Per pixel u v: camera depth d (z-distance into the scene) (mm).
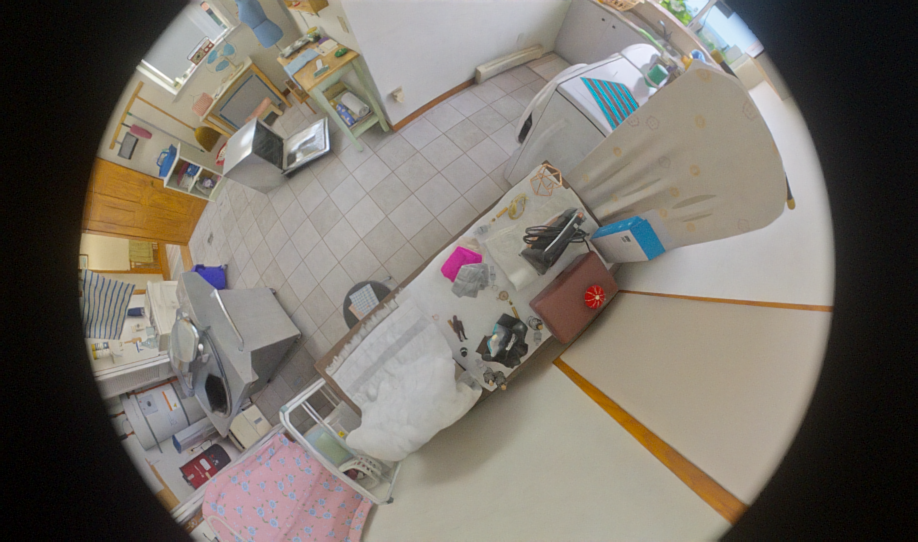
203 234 1514
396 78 1046
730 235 305
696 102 202
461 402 520
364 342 745
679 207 453
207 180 1276
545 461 411
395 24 655
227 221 1517
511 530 254
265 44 699
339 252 1511
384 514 476
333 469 485
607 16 734
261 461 384
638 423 299
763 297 162
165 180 725
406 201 1521
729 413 115
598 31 952
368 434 518
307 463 545
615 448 302
